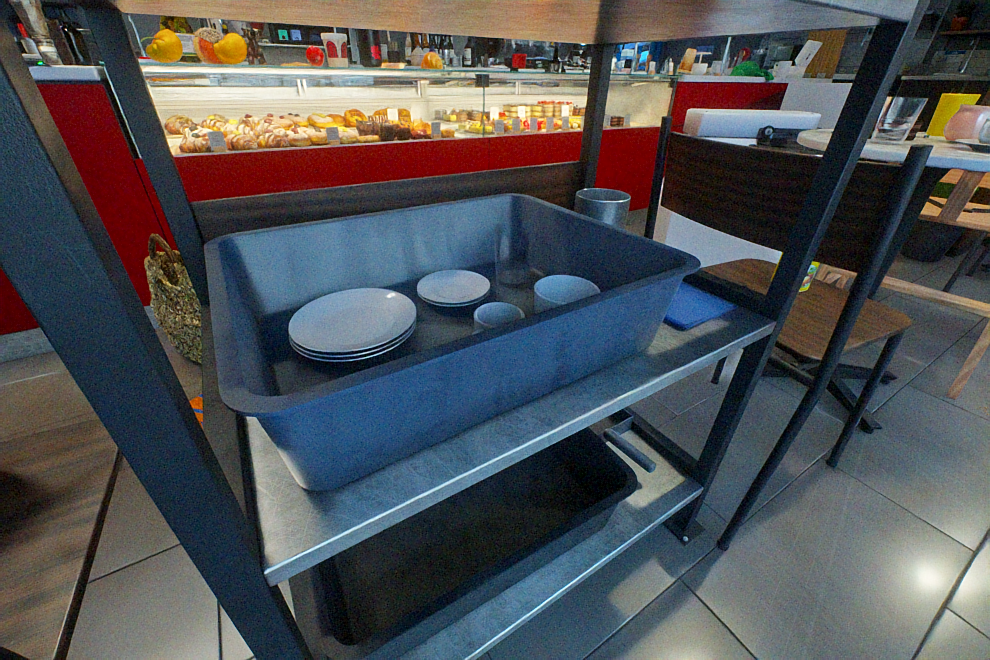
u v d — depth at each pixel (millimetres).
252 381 330
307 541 321
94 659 703
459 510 771
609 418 987
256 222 608
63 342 178
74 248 166
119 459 514
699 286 723
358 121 1916
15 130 144
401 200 710
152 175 509
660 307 507
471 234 747
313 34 3503
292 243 592
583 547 719
